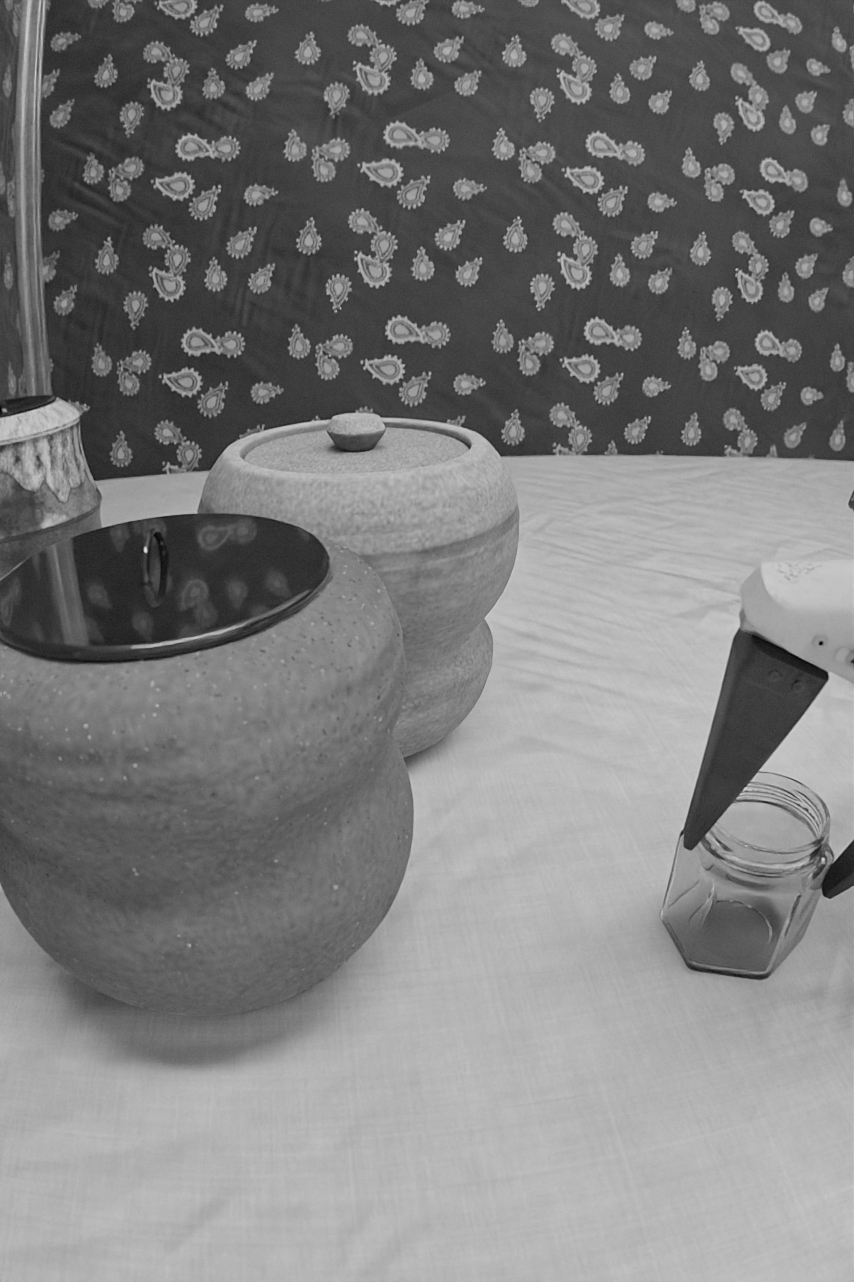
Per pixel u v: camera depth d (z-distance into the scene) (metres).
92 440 1.071
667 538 0.853
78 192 0.916
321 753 0.250
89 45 0.820
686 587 0.733
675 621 0.667
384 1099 0.280
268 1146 0.257
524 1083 0.286
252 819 0.240
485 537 0.419
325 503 0.388
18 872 0.261
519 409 1.132
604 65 0.919
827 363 1.145
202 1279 0.200
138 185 0.927
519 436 1.149
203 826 0.234
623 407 1.146
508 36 0.891
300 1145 0.259
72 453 0.633
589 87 0.934
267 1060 0.296
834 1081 0.268
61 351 1.010
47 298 0.974
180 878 0.246
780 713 0.268
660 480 1.061
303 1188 0.241
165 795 0.226
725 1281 0.194
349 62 0.889
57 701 0.221
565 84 0.930
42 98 0.843
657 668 0.595
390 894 0.306
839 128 0.973
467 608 0.431
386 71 0.900
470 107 0.935
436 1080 0.289
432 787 0.470
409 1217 0.231
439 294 1.049
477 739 0.515
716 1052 0.292
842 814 0.429
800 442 1.199
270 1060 0.296
